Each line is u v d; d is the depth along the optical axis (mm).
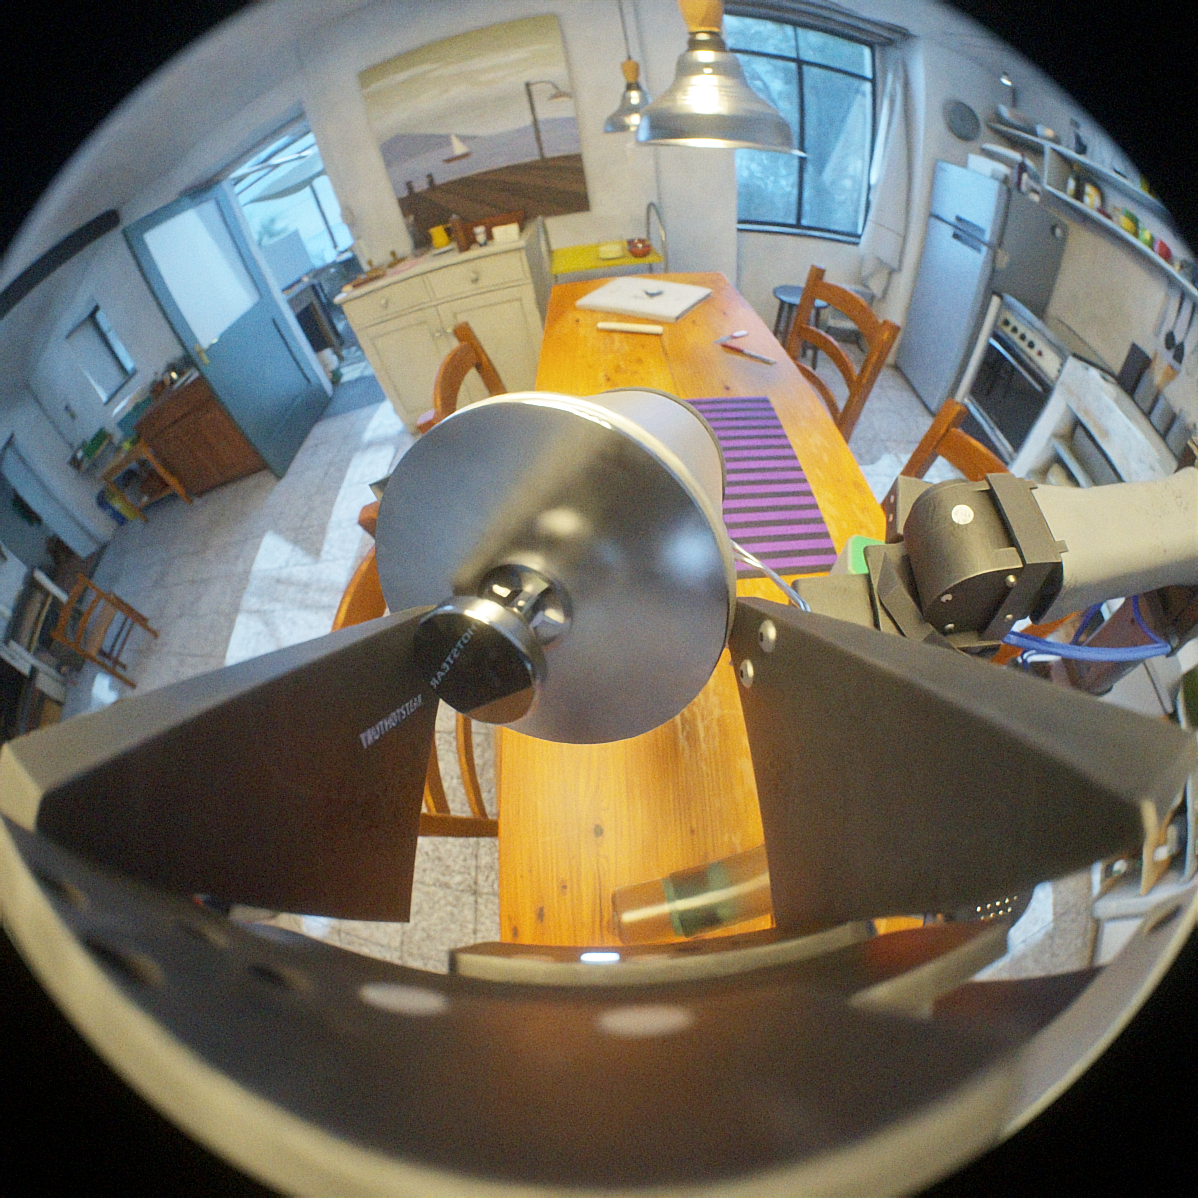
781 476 632
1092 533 103
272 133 847
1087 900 497
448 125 992
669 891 349
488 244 1353
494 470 88
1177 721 408
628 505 84
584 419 78
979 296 1100
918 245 1359
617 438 78
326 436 2366
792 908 54
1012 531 126
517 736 478
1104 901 415
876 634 55
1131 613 149
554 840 412
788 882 58
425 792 522
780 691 70
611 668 104
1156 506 76
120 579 2176
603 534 88
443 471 91
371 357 1698
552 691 113
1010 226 724
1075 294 749
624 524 86
